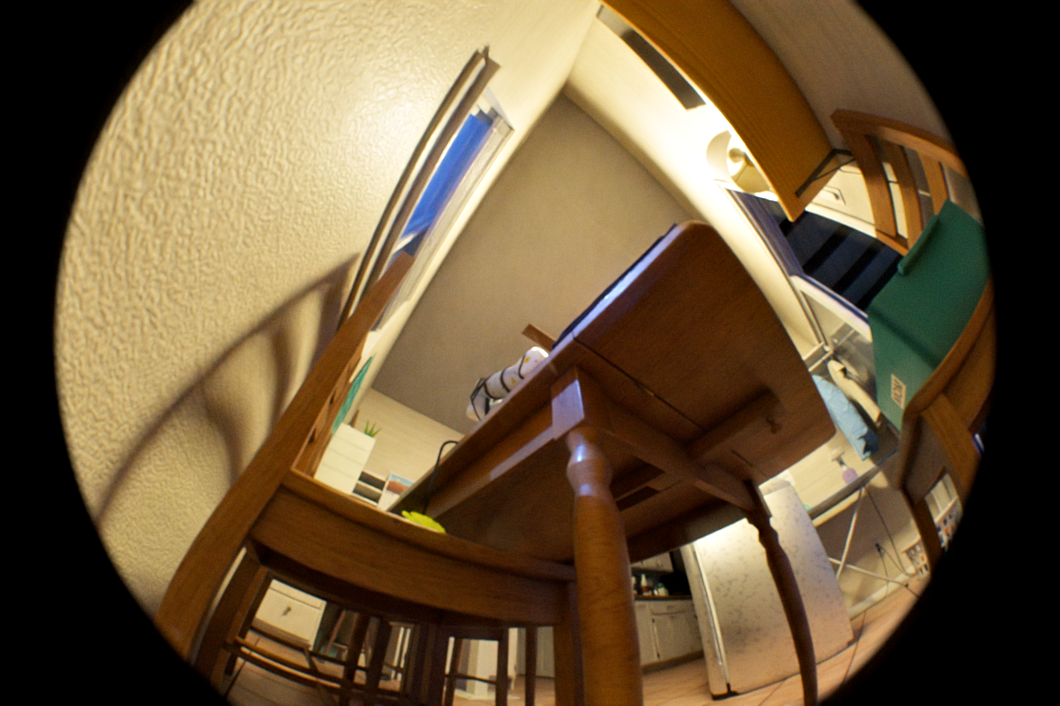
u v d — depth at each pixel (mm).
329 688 240
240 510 166
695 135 1164
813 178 552
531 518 841
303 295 375
